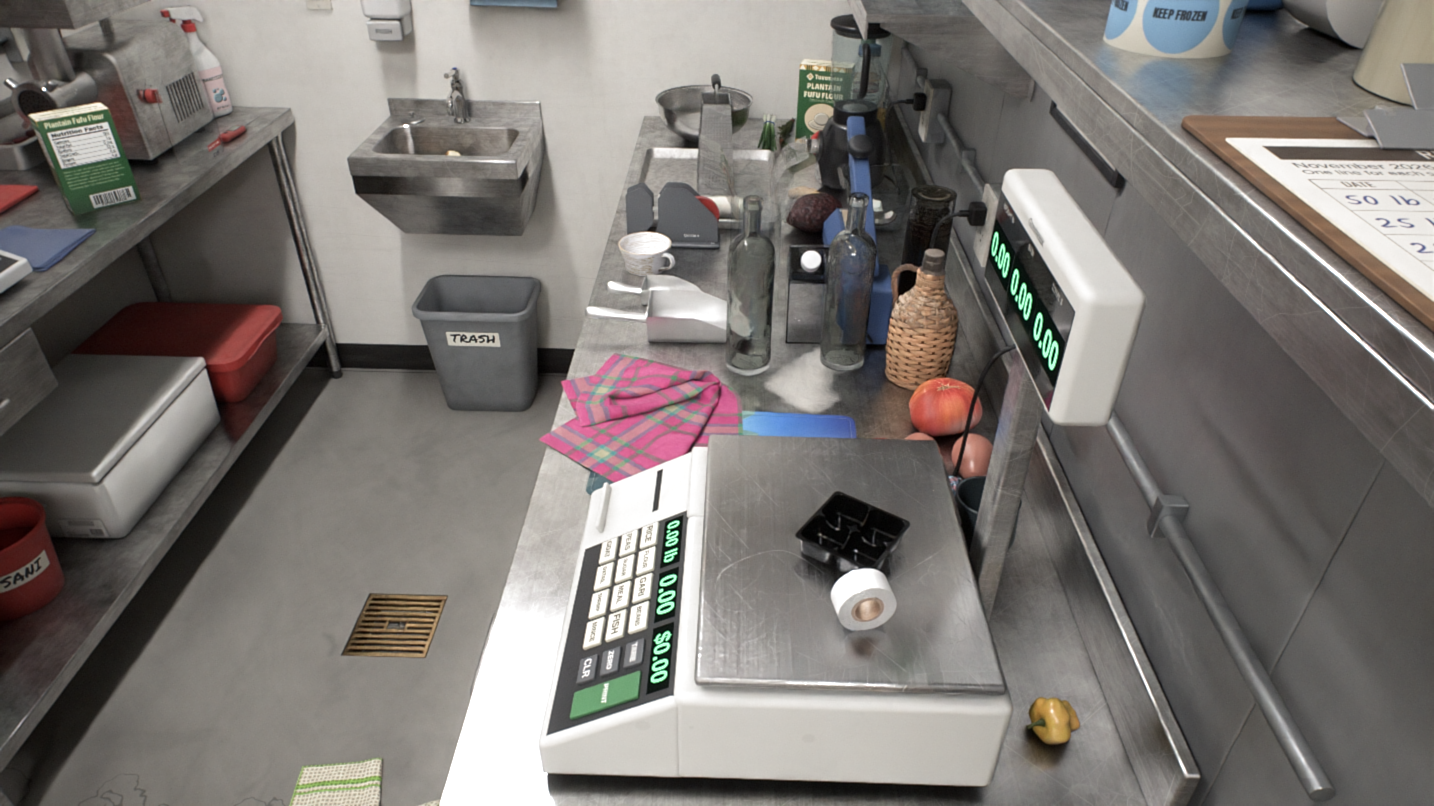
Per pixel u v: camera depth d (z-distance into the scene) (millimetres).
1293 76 502
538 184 2798
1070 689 1013
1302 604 723
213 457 2431
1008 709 833
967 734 850
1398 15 458
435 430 2912
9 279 1728
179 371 2402
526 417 2977
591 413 1409
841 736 857
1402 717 616
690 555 986
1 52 2410
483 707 985
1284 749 702
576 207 2851
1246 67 517
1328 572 693
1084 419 720
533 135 2588
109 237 1938
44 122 1921
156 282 2951
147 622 2253
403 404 3029
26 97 2031
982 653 851
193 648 2188
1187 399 911
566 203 2845
